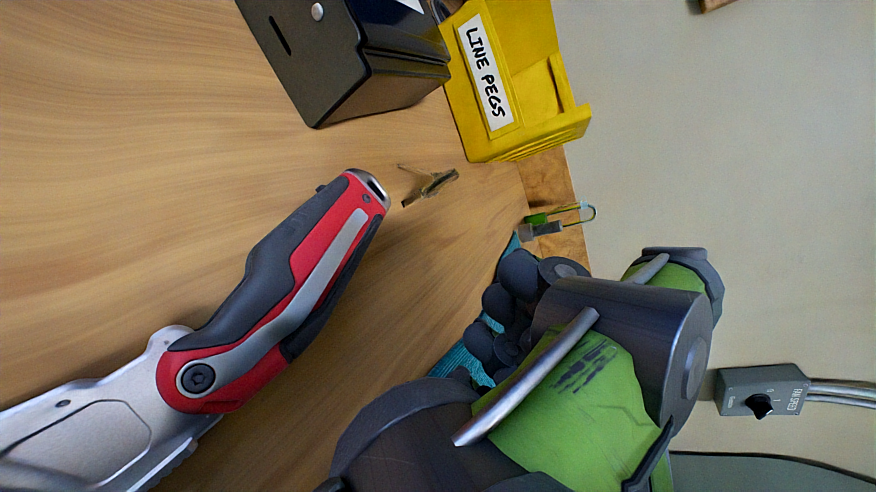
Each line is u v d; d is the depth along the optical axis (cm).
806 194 26.9
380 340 11.8
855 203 24.2
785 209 29.2
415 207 16.2
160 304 5.5
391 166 14.8
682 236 38.8
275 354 6.2
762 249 32.9
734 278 36.7
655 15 28.7
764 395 35.3
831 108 22.5
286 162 9.3
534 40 29.0
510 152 25.7
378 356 11.5
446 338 16.6
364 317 11.3
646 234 41.7
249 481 6.1
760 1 22.0
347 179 9.8
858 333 28.5
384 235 13.4
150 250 5.4
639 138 36.6
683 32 27.9
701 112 31.0
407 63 10.4
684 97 31.4
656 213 39.6
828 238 26.9
